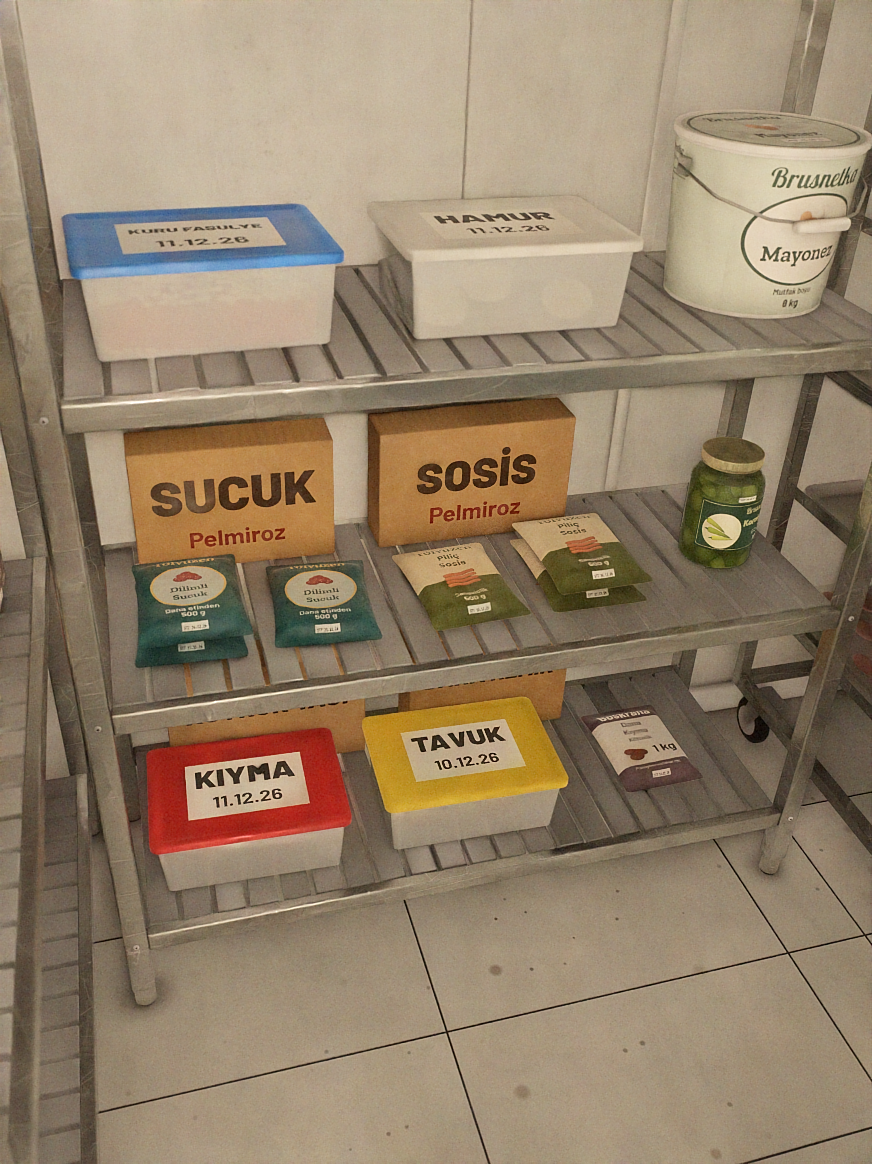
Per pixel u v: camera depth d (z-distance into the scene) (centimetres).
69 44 136.5
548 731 203.6
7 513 168.0
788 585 170.0
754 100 165.0
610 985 176.4
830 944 185.0
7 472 164.4
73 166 144.1
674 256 149.0
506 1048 166.3
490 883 193.2
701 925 187.3
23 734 131.7
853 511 195.5
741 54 160.6
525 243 131.9
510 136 157.8
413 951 180.5
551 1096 160.0
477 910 188.1
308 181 153.4
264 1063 162.6
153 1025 167.2
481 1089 160.5
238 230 131.6
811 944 184.8
